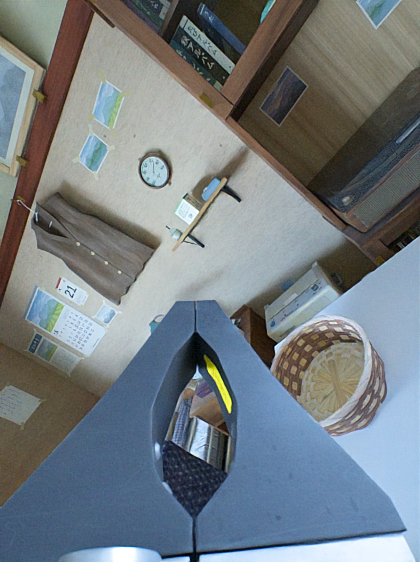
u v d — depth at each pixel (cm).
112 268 119.3
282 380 49.8
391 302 45.1
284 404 6.6
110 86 88.6
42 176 108.4
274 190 99.1
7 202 116.8
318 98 80.0
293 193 98.8
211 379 9.4
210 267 120.1
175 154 97.2
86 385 182.1
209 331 9.0
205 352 9.0
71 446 5.6
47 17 81.1
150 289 131.2
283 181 97.1
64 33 81.1
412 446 29.6
